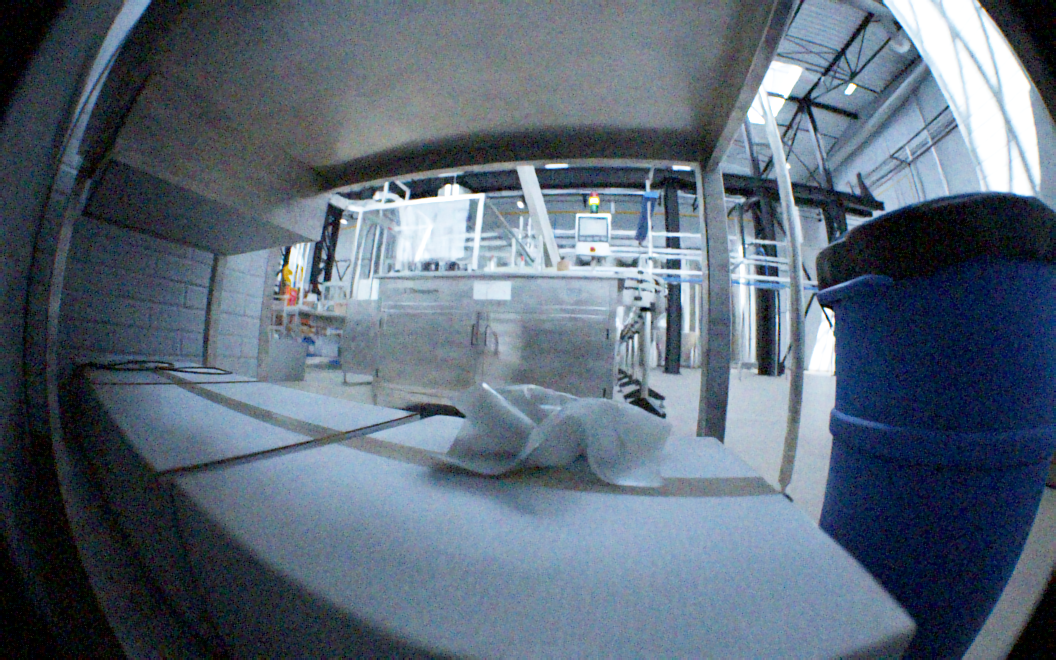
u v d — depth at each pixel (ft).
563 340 6.642
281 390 1.783
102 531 0.461
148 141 0.815
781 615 0.281
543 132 1.840
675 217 38.377
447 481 0.824
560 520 0.651
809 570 0.361
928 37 1.623
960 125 1.874
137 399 0.802
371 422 1.365
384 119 1.665
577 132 1.817
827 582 0.314
